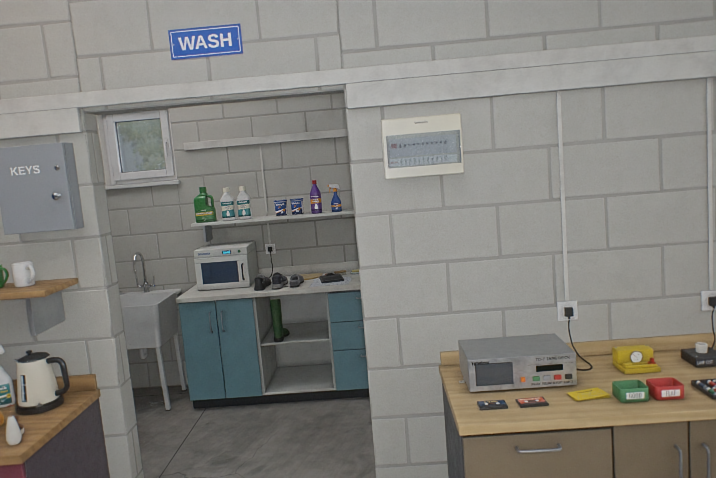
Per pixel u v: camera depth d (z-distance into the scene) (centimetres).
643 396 208.3
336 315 454.6
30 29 251.0
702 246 253.4
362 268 259.3
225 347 460.4
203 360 462.2
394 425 267.4
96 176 262.4
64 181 249.1
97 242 261.4
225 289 476.1
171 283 519.6
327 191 505.6
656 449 202.5
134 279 520.1
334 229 509.2
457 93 245.8
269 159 503.7
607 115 248.1
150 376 530.5
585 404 210.7
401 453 269.0
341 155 501.5
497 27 245.0
